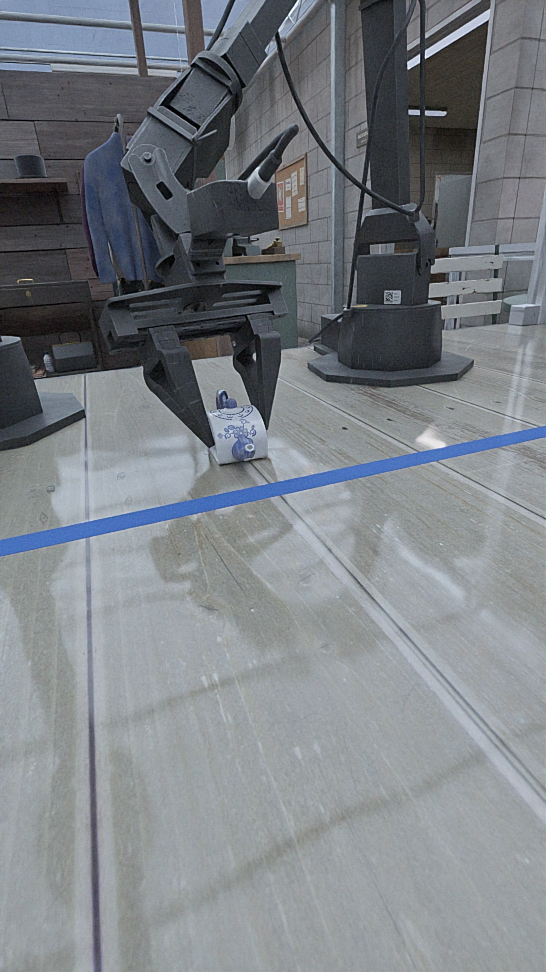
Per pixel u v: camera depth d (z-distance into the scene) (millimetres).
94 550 257
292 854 120
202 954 103
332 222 4158
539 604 199
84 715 161
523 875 113
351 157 3860
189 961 102
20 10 3908
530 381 529
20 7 3868
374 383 543
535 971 98
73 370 3493
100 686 172
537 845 119
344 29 3581
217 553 248
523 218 2692
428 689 163
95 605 214
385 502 289
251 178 267
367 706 159
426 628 190
